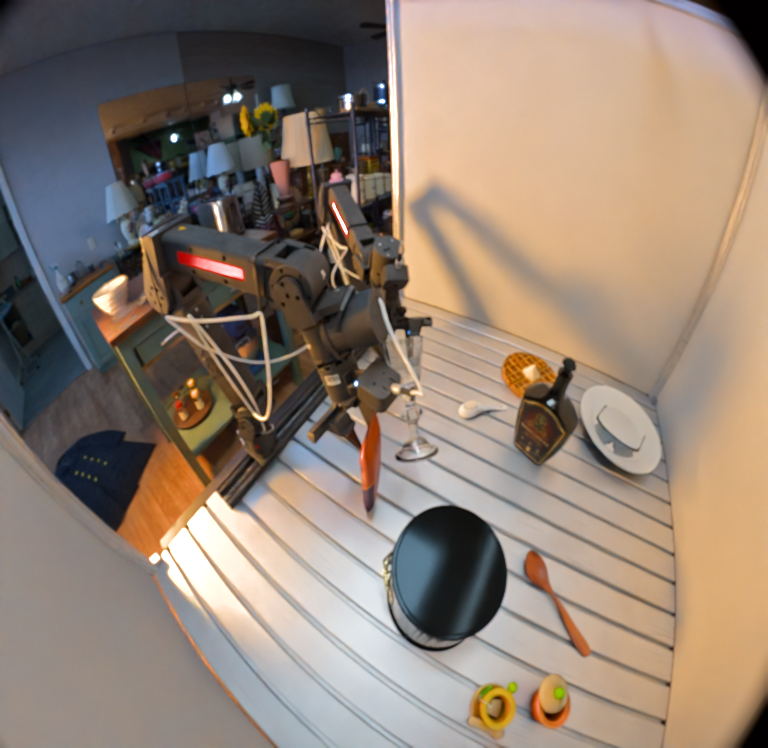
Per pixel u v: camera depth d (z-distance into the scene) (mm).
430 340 882
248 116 1222
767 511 155
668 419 522
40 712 65
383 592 433
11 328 2671
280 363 1686
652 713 200
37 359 2812
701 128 252
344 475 604
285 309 332
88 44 1133
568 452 567
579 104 419
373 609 416
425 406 701
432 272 937
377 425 447
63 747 62
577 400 663
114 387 2075
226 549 491
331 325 344
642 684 237
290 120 1408
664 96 279
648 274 505
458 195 739
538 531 463
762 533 154
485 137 602
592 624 332
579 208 553
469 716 290
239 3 1675
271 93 3091
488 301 867
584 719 241
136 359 898
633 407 584
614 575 372
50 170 1396
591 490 494
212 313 446
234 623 401
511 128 550
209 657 359
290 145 1483
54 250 1690
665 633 271
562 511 479
